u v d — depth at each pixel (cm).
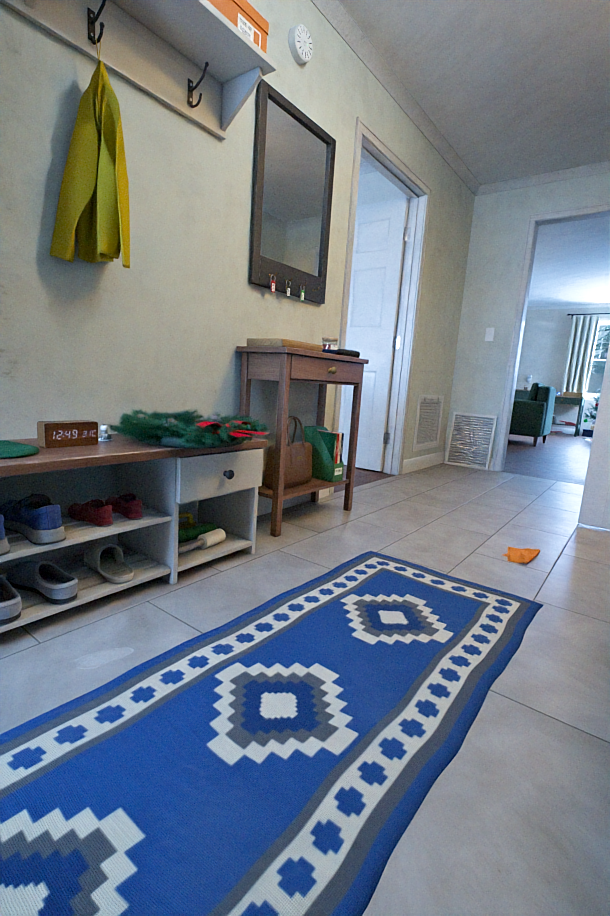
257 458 169.0
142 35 145.3
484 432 407.7
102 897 59.4
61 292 139.8
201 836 68.6
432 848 69.2
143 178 155.0
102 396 155.5
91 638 116.5
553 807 77.5
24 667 103.7
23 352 134.1
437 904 61.8
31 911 57.3
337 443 234.2
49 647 111.6
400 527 225.6
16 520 122.1
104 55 137.0
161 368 172.3
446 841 70.5
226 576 157.5
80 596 126.3
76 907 58.1
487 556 194.2
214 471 152.8
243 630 124.9
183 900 59.7
